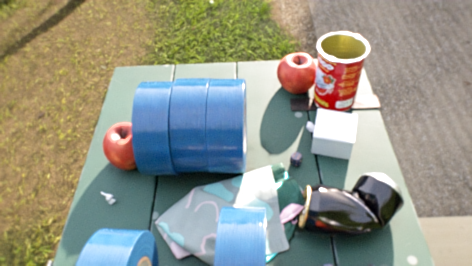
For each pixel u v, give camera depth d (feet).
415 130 4.626
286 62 2.330
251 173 1.968
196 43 6.033
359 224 1.643
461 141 4.483
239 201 1.846
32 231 3.967
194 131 1.737
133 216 1.894
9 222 4.049
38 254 3.795
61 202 4.186
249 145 2.163
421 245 1.730
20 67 5.824
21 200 4.226
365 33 5.986
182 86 1.821
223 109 1.735
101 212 1.917
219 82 1.841
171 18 6.547
